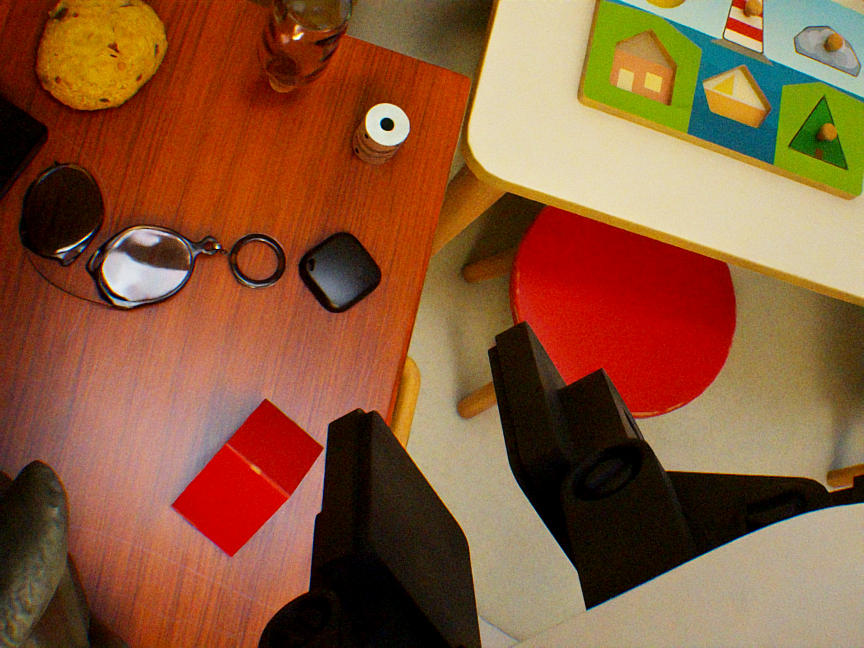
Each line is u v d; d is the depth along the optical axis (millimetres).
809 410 1659
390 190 648
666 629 94
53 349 552
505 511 1441
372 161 644
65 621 407
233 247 601
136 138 600
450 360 1473
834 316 1725
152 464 555
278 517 572
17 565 346
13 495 372
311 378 600
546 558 1443
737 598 94
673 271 1288
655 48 1077
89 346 559
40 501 365
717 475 131
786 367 1665
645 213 1026
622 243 1273
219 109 623
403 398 703
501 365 162
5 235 558
